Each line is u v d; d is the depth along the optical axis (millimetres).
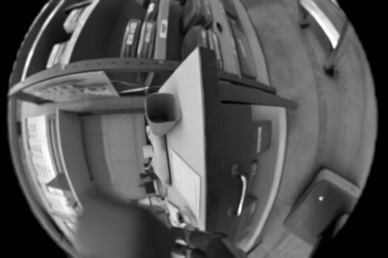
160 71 380
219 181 156
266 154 651
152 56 446
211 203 150
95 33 377
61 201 325
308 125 524
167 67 369
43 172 272
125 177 703
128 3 648
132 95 710
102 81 349
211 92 150
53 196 275
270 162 616
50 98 297
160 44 359
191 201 187
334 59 183
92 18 264
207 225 147
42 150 313
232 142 224
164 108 258
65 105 487
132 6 677
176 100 222
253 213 651
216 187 153
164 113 274
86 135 582
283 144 541
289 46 558
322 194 214
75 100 536
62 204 319
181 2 718
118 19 638
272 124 616
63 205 323
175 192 292
